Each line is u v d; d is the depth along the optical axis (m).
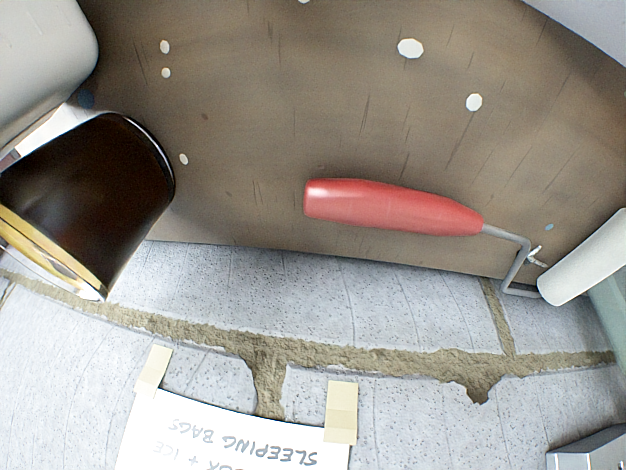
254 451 0.095
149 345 0.132
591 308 0.136
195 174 0.115
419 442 0.096
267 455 0.094
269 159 0.103
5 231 0.051
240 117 0.084
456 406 0.106
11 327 0.128
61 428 0.087
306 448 0.097
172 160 0.107
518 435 0.087
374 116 0.076
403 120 0.075
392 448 0.096
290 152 0.098
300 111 0.080
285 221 0.142
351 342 0.135
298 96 0.074
